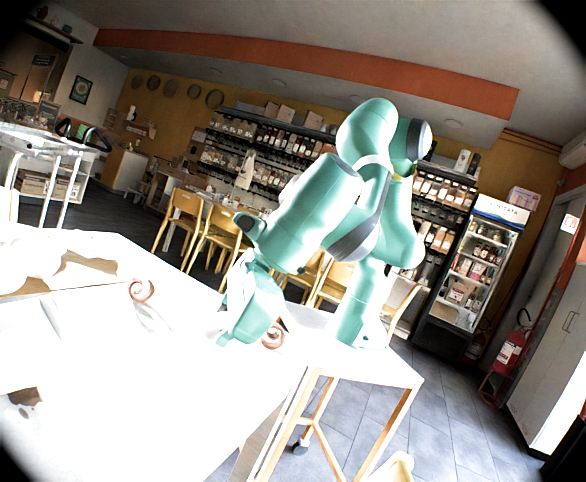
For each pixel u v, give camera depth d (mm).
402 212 861
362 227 496
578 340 1903
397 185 839
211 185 5432
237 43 4194
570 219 2491
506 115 2899
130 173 5904
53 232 716
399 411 884
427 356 3367
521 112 3235
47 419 258
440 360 3391
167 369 414
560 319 2292
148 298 576
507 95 2893
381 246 894
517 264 3667
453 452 1688
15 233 565
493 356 3557
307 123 4316
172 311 585
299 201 414
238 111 4688
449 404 2336
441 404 2290
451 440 1816
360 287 925
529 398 2209
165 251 3458
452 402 2392
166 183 5220
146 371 392
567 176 3254
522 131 3629
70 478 213
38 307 305
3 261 374
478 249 3401
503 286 3723
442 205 3506
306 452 1331
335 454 1381
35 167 3483
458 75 3085
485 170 3844
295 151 4290
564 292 2409
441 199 3555
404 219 862
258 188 4623
